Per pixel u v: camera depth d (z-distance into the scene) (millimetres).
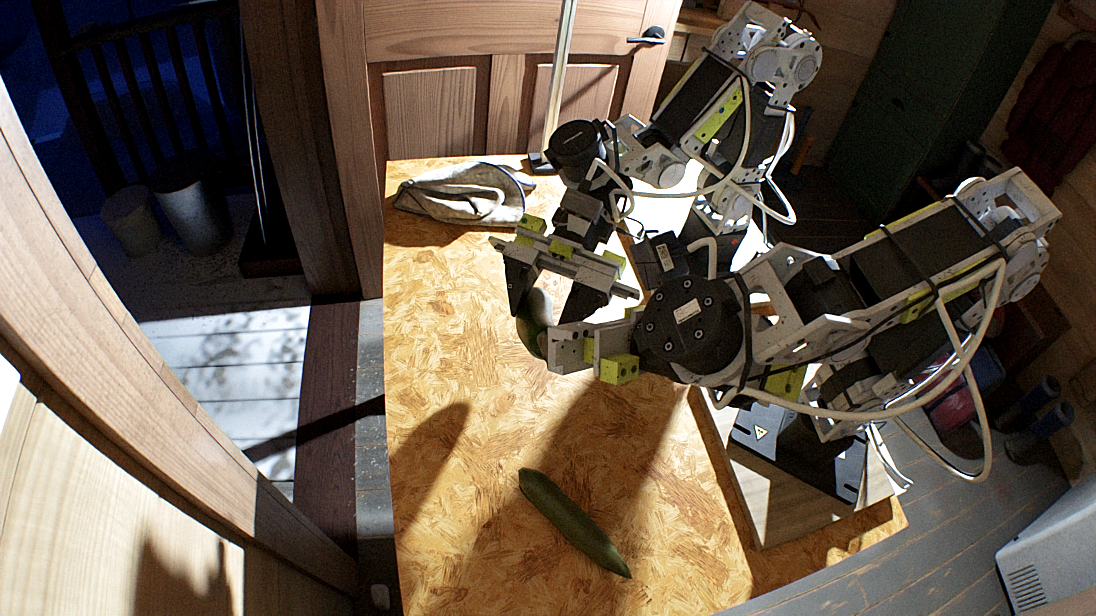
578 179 573
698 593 492
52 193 234
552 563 503
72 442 260
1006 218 328
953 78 1733
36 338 218
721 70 540
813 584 1221
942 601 1161
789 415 606
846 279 346
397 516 515
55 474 233
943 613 1132
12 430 196
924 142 1999
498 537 516
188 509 427
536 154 982
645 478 583
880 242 345
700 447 618
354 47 1040
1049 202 277
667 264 412
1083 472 1397
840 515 550
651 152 561
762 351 326
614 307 757
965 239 307
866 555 1283
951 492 1442
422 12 1029
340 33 1000
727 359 337
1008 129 1695
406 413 601
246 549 553
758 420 625
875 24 2064
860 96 2381
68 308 256
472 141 1371
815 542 538
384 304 707
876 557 1278
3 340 198
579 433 614
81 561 236
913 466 1512
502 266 784
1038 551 1037
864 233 2445
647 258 409
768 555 526
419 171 923
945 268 306
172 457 389
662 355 328
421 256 777
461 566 489
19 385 210
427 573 478
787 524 540
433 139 1324
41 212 223
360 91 1135
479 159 969
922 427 1632
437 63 1159
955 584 1198
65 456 248
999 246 281
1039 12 1343
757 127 615
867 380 468
